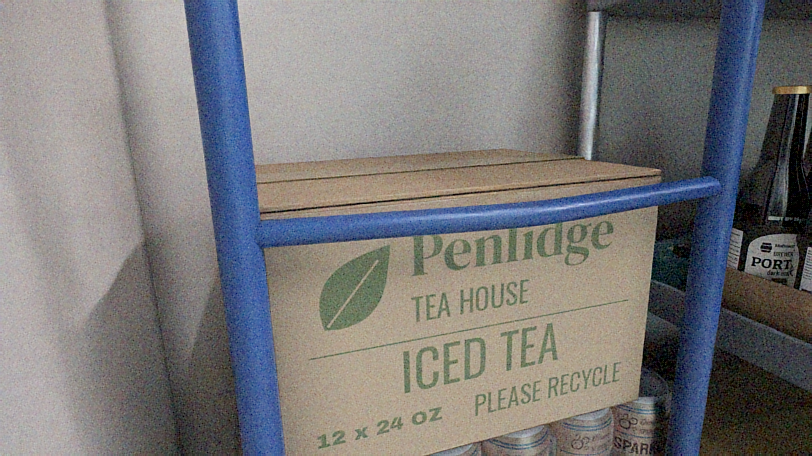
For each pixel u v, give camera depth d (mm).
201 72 229
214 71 228
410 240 316
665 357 840
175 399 588
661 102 707
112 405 358
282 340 304
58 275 286
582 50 646
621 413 432
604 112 681
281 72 537
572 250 359
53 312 273
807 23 757
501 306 351
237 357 267
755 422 536
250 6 512
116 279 404
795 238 439
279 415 288
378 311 320
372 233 266
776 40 746
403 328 329
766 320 444
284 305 299
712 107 347
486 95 619
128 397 400
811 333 409
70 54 351
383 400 338
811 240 406
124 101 497
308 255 297
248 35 518
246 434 280
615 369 402
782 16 677
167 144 519
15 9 268
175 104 512
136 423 415
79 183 340
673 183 334
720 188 350
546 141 663
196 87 235
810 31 763
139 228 508
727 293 478
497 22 600
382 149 594
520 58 621
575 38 639
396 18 561
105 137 418
